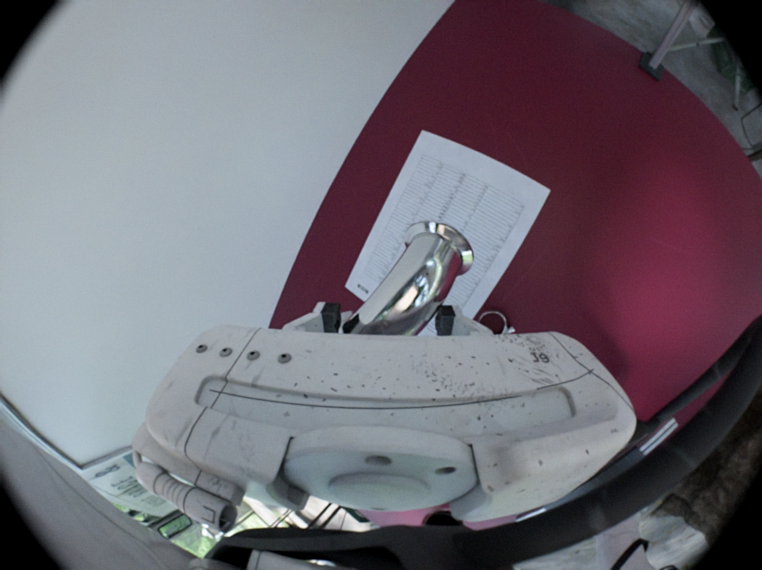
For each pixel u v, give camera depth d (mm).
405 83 450
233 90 252
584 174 317
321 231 619
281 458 51
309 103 371
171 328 436
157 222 290
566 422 55
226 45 187
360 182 545
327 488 59
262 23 193
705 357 183
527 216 387
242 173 374
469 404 72
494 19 308
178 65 161
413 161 477
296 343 100
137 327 348
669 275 244
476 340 101
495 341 99
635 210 273
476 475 51
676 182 205
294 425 65
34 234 97
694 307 208
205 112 244
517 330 422
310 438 51
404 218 506
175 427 52
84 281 206
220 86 231
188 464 52
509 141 376
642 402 279
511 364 85
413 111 456
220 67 208
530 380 75
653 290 268
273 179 441
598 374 66
